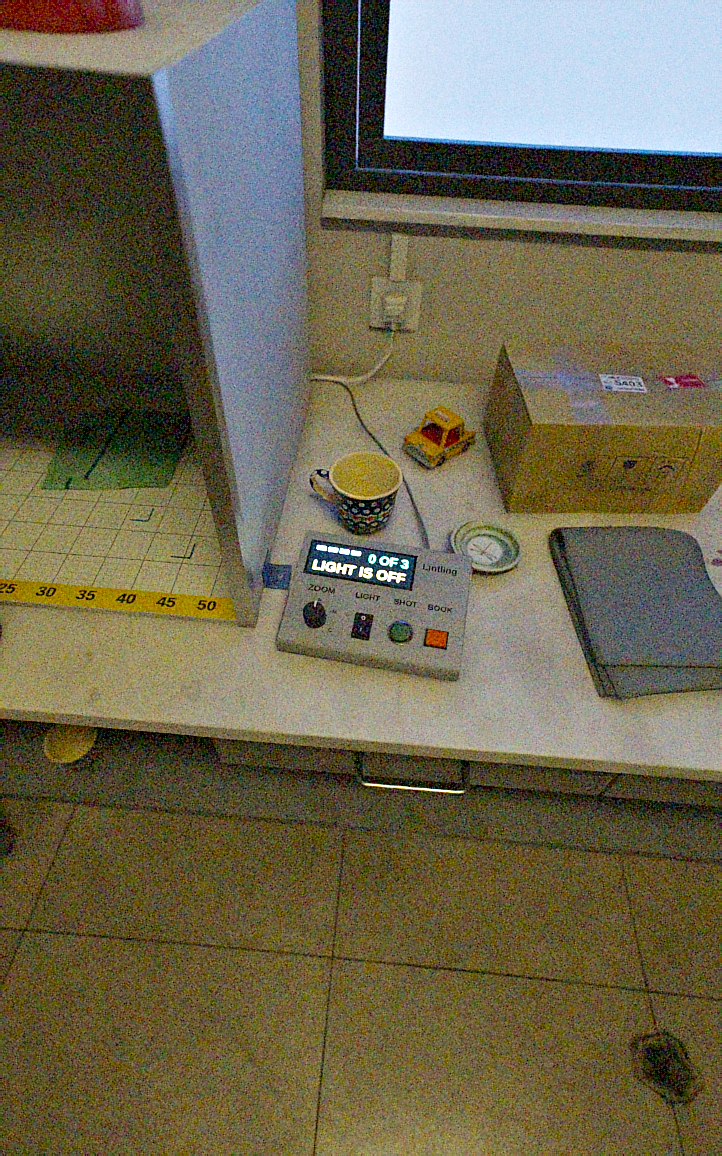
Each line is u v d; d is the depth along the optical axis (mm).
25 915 1165
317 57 755
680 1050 1065
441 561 716
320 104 794
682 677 660
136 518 807
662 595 730
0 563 745
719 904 1220
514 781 746
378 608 685
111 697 639
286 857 1248
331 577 704
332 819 1123
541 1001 1101
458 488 886
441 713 641
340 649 661
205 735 639
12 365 1031
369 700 648
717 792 723
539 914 1194
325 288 972
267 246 616
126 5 403
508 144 860
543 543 816
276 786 1161
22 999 1080
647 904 1214
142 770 1172
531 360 837
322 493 802
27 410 961
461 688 662
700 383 813
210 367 453
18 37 372
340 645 662
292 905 1189
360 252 925
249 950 1137
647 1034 1077
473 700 652
